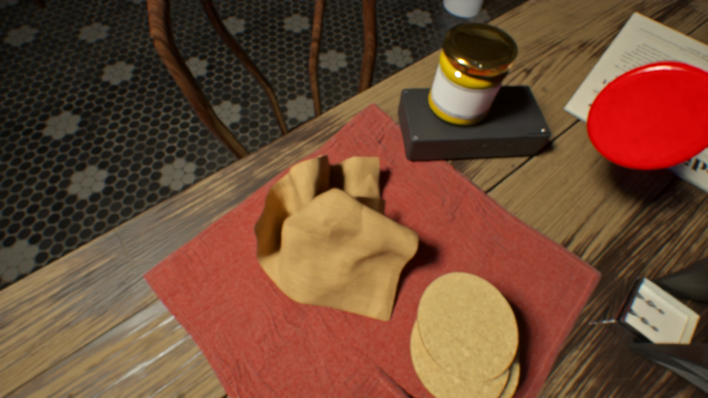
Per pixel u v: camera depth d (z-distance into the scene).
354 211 0.270
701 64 0.470
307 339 0.291
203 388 0.272
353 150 0.384
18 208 1.124
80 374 0.272
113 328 0.289
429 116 0.361
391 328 0.299
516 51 0.294
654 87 0.241
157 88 1.389
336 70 1.483
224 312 0.298
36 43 1.475
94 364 0.276
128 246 0.322
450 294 0.238
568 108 0.422
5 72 1.391
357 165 0.336
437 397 0.214
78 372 0.273
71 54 1.454
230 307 0.300
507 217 0.354
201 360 0.281
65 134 1.266
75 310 0.294
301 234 0.279
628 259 0.340
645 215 0.364
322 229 0.273
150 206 1.149
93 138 1.264
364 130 0.397
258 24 1.598
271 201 0.311
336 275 0.288
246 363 0.281
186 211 0.341
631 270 0.335
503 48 0.295
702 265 0.266
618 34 0.499
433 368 0.223
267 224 0.298
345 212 0.269
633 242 0.349
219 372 0.277
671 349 0.250
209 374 0.277
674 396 0.285
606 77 0.450
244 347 0.286
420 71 0.448
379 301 0.300
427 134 0.348
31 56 1.438
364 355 0.288
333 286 0.291
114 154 1.236
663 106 0.242
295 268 0.290
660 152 0.249
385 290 0.302
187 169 1.221
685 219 0.364
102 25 1.546
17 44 1.467
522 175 0.380
